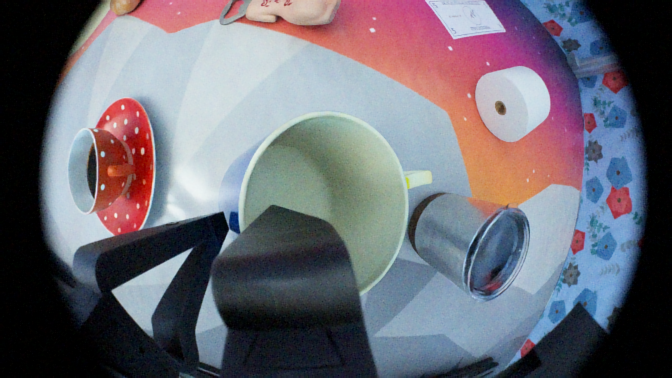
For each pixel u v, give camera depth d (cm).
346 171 15.2
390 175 12.3
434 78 21.4
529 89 15.4
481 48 22.3
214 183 18.8
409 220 22.4
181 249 6.2
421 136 21.7
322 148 14.7
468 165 23.1
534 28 24.9
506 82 16.3
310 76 19.3
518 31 23.7
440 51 21.3
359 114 20.5
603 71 18.9
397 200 12.3
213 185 18.8
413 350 25.0
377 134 10.7
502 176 24.3
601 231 22.8
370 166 13.1
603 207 23.3
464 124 22.5
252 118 18.8
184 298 5.7
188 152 17.9
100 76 12.9
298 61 18.9
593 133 27.4
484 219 13.0
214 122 18.2
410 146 21.6
